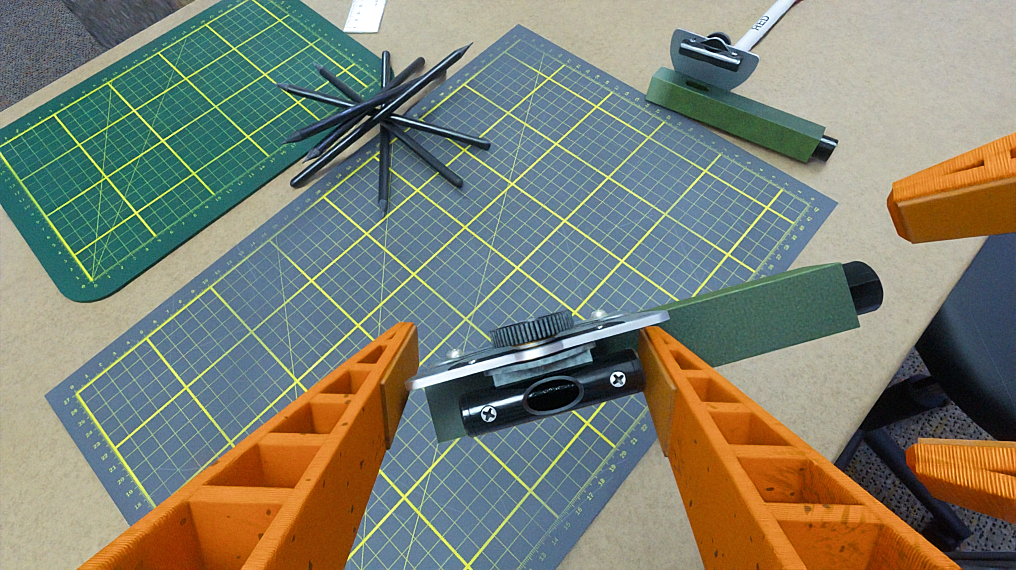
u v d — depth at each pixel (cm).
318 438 9.3
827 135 40.1
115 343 35.0
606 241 36.5
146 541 7.1
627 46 45.7
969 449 7.1
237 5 50.7
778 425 9.7
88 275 37.6
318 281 36.3
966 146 38.9
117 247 38.6
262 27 49.0
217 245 38.5
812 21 45.8
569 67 44.4
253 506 7.7
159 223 39.4
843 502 8.0
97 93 46.2
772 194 37.6
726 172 38.6
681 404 10.8
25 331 36.2
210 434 31.9
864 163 38.7
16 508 30.8
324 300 35.6
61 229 39.6
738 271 34.9
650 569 27.7
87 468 31.7
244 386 33.2
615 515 29.0
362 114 38.7
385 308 35.1
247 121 43.7
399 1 50.1
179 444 31.7
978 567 65.9
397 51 47.0
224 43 48.3
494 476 29.9
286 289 36.2
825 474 8.3
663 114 41.5
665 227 36.8
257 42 48.1
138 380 33.7
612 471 29.7
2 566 29.5
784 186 37.8
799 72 43.2
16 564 29.5
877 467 98.3
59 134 44.1
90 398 33.4
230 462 8.6
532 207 38.2
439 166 39.2
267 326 35.0
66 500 30.9
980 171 8.7
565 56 45.1
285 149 42.0
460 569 27.9
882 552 7.3
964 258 34.8
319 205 39.3
